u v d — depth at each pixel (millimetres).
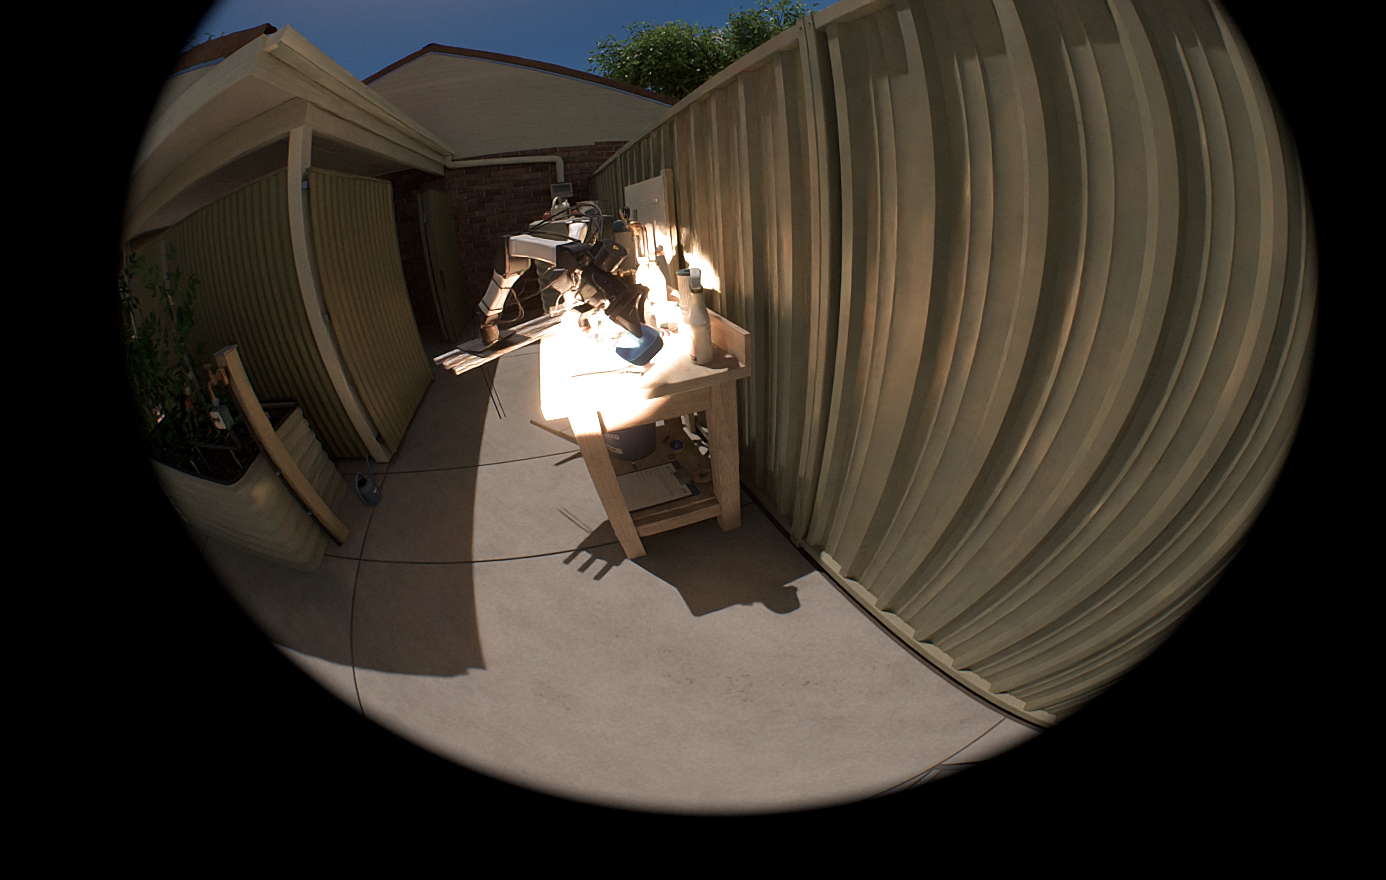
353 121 1289
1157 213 200
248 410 477
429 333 3547
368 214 1608
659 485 1218
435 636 448
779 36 716
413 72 2919
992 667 256
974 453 482
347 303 1296
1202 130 105
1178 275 189
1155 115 158
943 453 567
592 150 4257
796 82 765
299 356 1046
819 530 966
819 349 840
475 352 984
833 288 782
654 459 1387
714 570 986
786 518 1153
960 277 519
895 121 559
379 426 1335
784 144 830
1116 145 238
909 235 600
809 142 733
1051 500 334
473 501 1228
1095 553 223
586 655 567
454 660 374
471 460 1526
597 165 4336
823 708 348
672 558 1045
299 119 790
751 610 795
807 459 953
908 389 619
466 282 3980
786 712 353
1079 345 338
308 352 1075
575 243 844
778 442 1165
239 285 771
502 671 406
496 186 3872
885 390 707
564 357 1025
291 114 749
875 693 366
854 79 603
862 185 668
